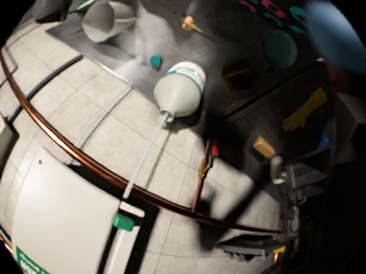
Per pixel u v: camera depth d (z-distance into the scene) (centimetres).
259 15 19.4
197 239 34.4
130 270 19.3
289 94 39.2
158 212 31.4
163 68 48.0
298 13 5.5
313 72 26.0
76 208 11.9
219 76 44.8
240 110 54.3
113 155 29.9
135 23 32.6
